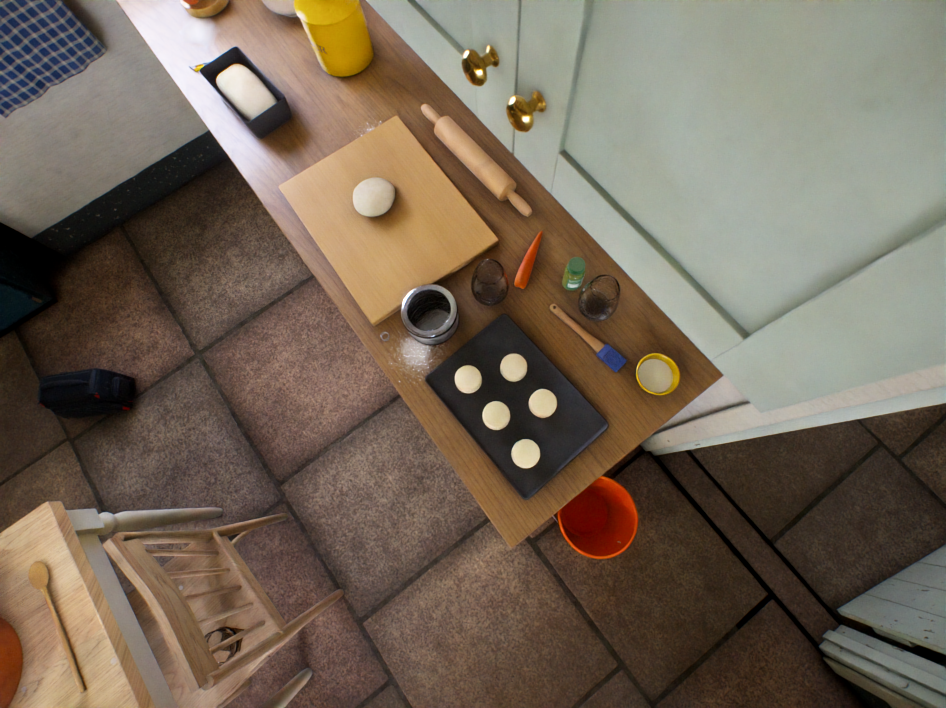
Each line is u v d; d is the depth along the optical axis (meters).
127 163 2.054
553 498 0.941
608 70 0.357
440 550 1.776
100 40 1.664
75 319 2.123
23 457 1.957
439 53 0.553
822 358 0.345
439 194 1.127
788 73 0.250
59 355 2.078
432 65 0.589
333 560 1.784
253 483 1.879
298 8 1.133
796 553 1.710
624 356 1.014
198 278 2.149
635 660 1.643
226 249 2.184
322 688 1.668
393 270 1.078
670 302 0.470
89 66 1.703
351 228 1.114
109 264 2.193
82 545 1.192
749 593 1.682
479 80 0.455
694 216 0.377
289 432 1.929
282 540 1.814
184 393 1.999
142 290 2.147
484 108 0.544
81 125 1.833
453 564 1.759
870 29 0.210
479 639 1.686
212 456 1.918
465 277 1.085
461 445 0.980
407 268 1.077
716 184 0.338
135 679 1.037
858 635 1.546
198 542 1.389
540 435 0.973
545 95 0.429
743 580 1.694
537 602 1.710
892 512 1.731
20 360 2.081
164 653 1.311
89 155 1.933
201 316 2.096
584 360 1.017
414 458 1.875
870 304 0.285
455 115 1.214
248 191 2.266
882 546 1.702
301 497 1.855
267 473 1.891
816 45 0.231
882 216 0.255
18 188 1.867
